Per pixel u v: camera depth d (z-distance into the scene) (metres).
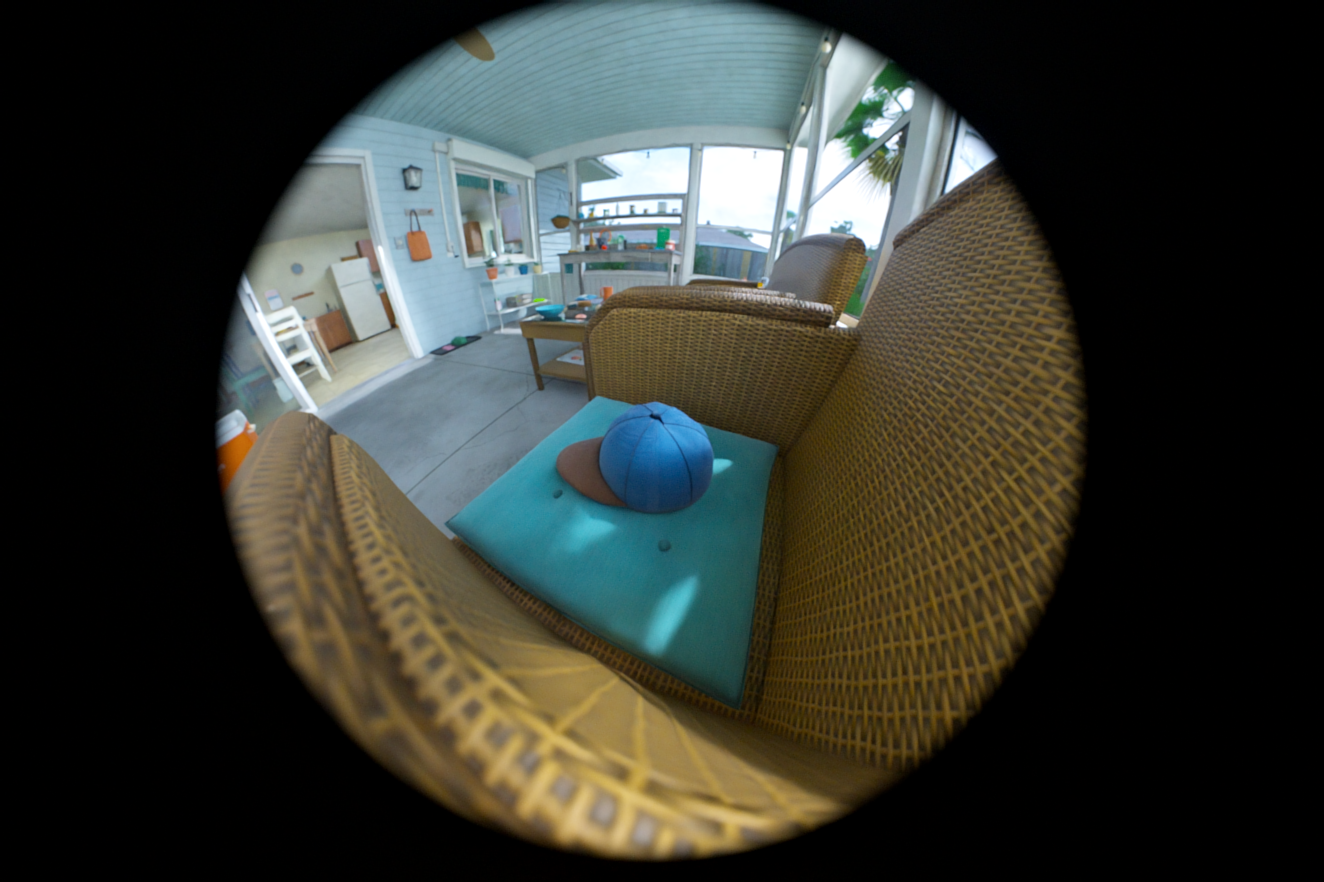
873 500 0.210
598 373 0.687
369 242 2.725
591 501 0.345
